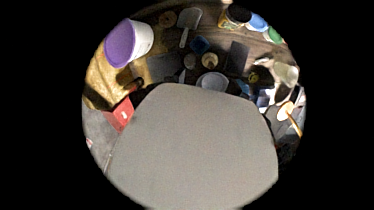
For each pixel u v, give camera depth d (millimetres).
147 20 247
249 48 299
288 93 382
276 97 434
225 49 332
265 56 298
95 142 586
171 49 363
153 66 414
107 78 311
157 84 90
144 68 441
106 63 278
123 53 231
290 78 289
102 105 336
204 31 290
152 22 259
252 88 438
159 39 327
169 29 292
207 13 224
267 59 292
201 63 398
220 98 60
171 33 306
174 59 382
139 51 280
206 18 243
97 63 227
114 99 388
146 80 496
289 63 255
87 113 518
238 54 327
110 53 221
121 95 436
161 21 243
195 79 462
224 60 370
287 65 270
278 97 429
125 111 846
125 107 846
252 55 318
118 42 194
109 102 353
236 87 102
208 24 263
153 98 52
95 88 252
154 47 355
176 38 324
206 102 52
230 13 114
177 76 98
